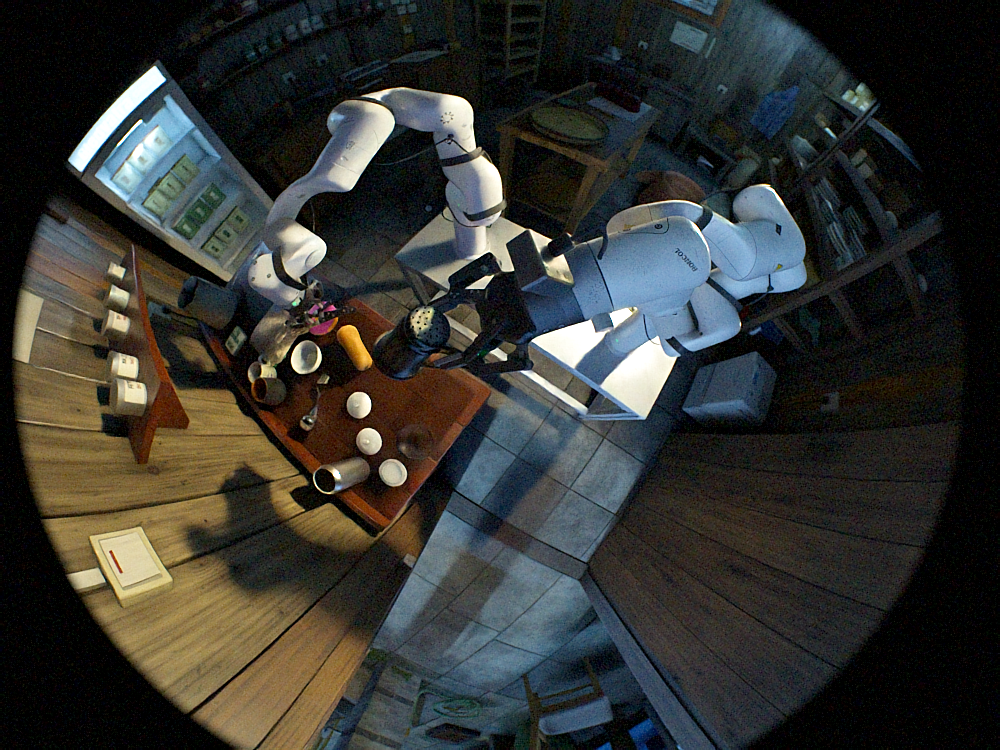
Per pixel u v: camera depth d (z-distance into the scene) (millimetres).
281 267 358
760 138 1276
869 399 386
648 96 1482
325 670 151
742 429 1103
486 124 1933
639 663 462
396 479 596
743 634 264
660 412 1403
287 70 728
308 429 606
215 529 241
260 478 444
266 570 256
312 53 730
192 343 599
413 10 799
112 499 97
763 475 606
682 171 1863
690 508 860
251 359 683
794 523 380
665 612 564
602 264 206
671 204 239
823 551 233
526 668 1037
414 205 1691
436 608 1162
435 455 636
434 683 987
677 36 804
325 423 647
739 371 1012
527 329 261
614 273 204
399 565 501
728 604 390
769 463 608
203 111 512
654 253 188
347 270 1587
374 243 1622
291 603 231
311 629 198
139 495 149
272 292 380
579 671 1012
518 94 1831
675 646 408
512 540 1261
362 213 1685
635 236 196
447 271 875
